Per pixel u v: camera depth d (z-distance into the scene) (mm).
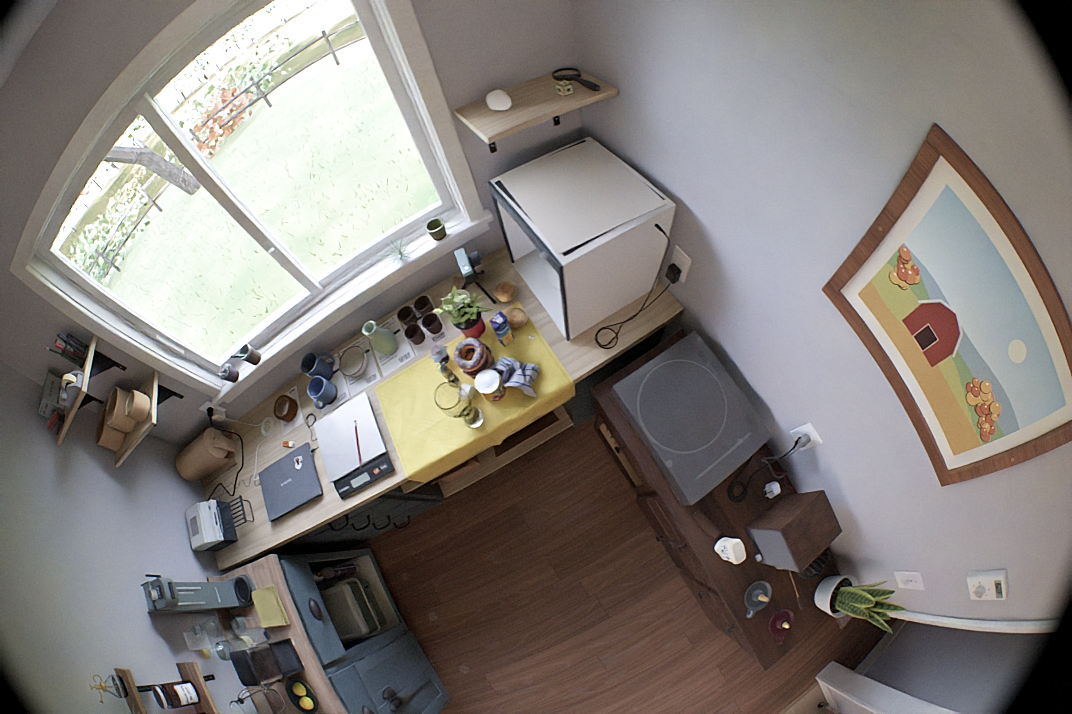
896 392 412
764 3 290
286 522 1062
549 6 667
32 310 322
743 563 834
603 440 1681
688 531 922
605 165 932
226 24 376
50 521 298
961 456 258
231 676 665
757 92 441
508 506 1798
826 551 748
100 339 599
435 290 1358
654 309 1162
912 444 399
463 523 1796
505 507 1798
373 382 1238
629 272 1008
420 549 1764
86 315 506
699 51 488
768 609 740
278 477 1118
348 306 1155
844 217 419
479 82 797
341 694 786
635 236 867
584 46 772
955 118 122
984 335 190
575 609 1504
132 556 605
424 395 1180
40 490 302
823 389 654
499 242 1365
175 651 521
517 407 1106
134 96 321
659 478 1010
